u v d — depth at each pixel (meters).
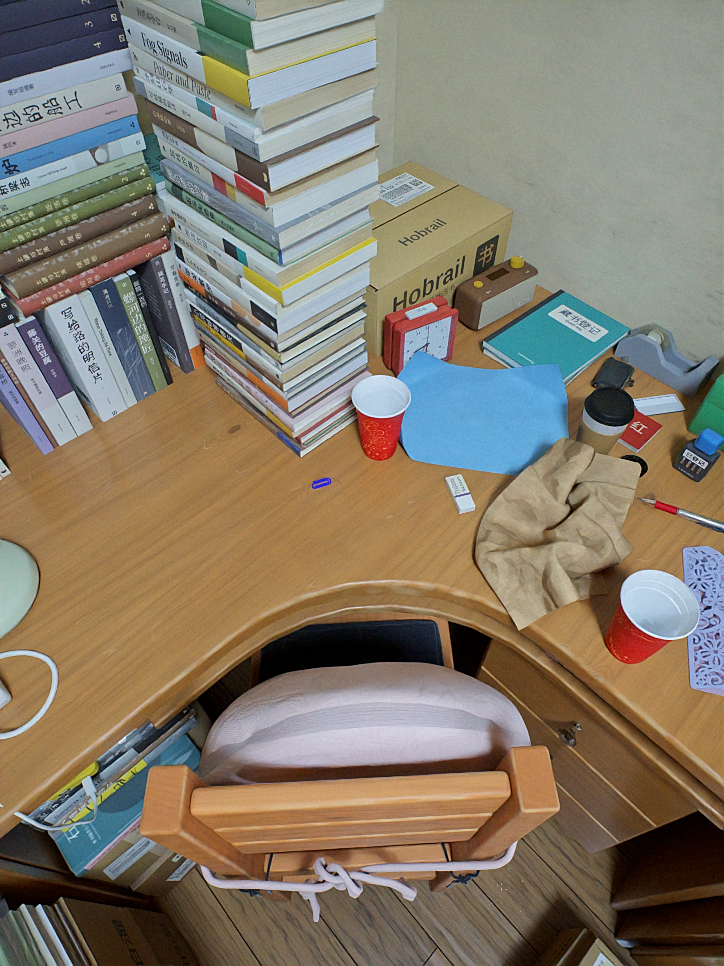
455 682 0.639
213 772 0.646
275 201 0.602
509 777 0.530
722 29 0.752
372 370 1.013
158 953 0.958
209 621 0.741
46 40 0.607
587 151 0.960
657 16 0.794
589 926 1.179
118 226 0.776
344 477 0.877
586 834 1.167
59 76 0.631
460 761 0.583
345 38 0.549
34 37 0.599
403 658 1.035
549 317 1.057
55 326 0.793
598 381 0.980
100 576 0.777
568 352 1.003
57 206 0.705
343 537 0.816
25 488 0.860
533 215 1.096
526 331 1.034
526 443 0.918
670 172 0.887
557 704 0.950
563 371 0.975
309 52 0.533
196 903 1.195
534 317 1.057
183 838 0.507
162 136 0.681
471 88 1.046
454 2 0.983
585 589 0.749
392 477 0.878
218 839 0.612
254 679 1.031
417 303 1.022
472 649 1.513
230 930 1.169
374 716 0.541
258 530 0.821
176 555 0.797
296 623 0.880
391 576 0.781
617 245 1.010
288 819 0.546
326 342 0.797
